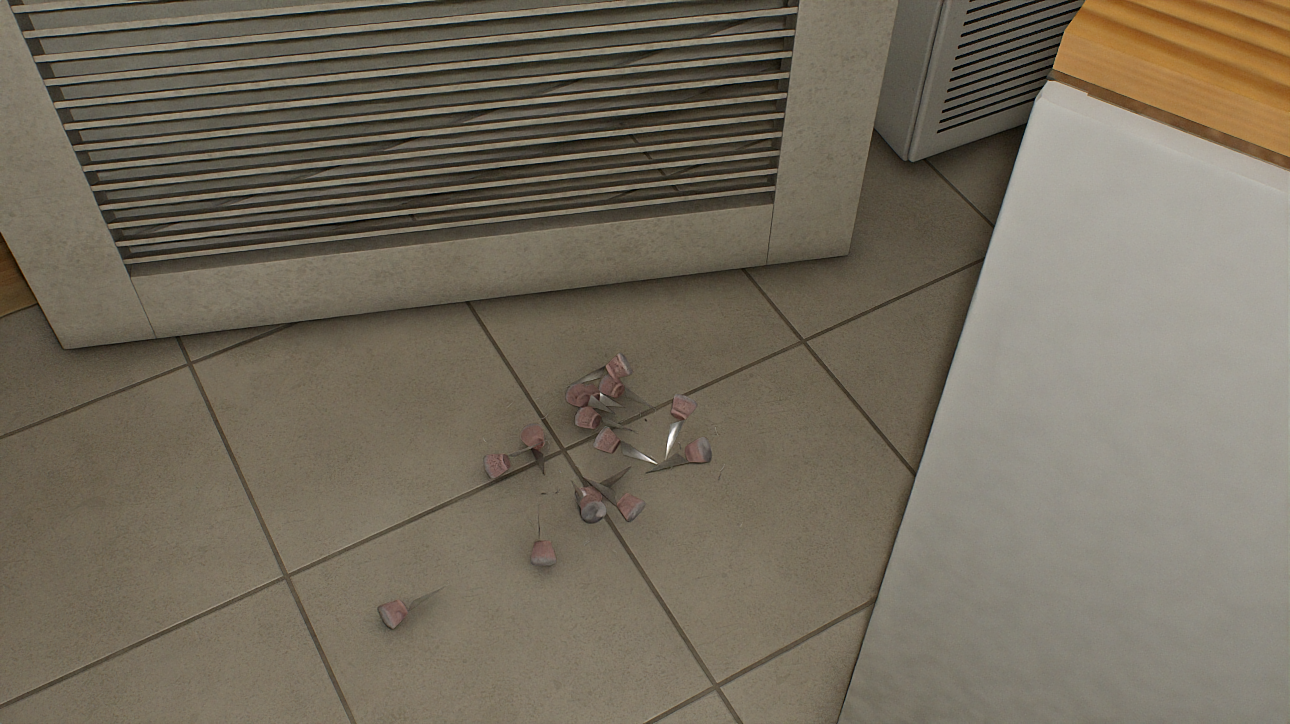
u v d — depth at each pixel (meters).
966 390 0.707
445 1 1.424
